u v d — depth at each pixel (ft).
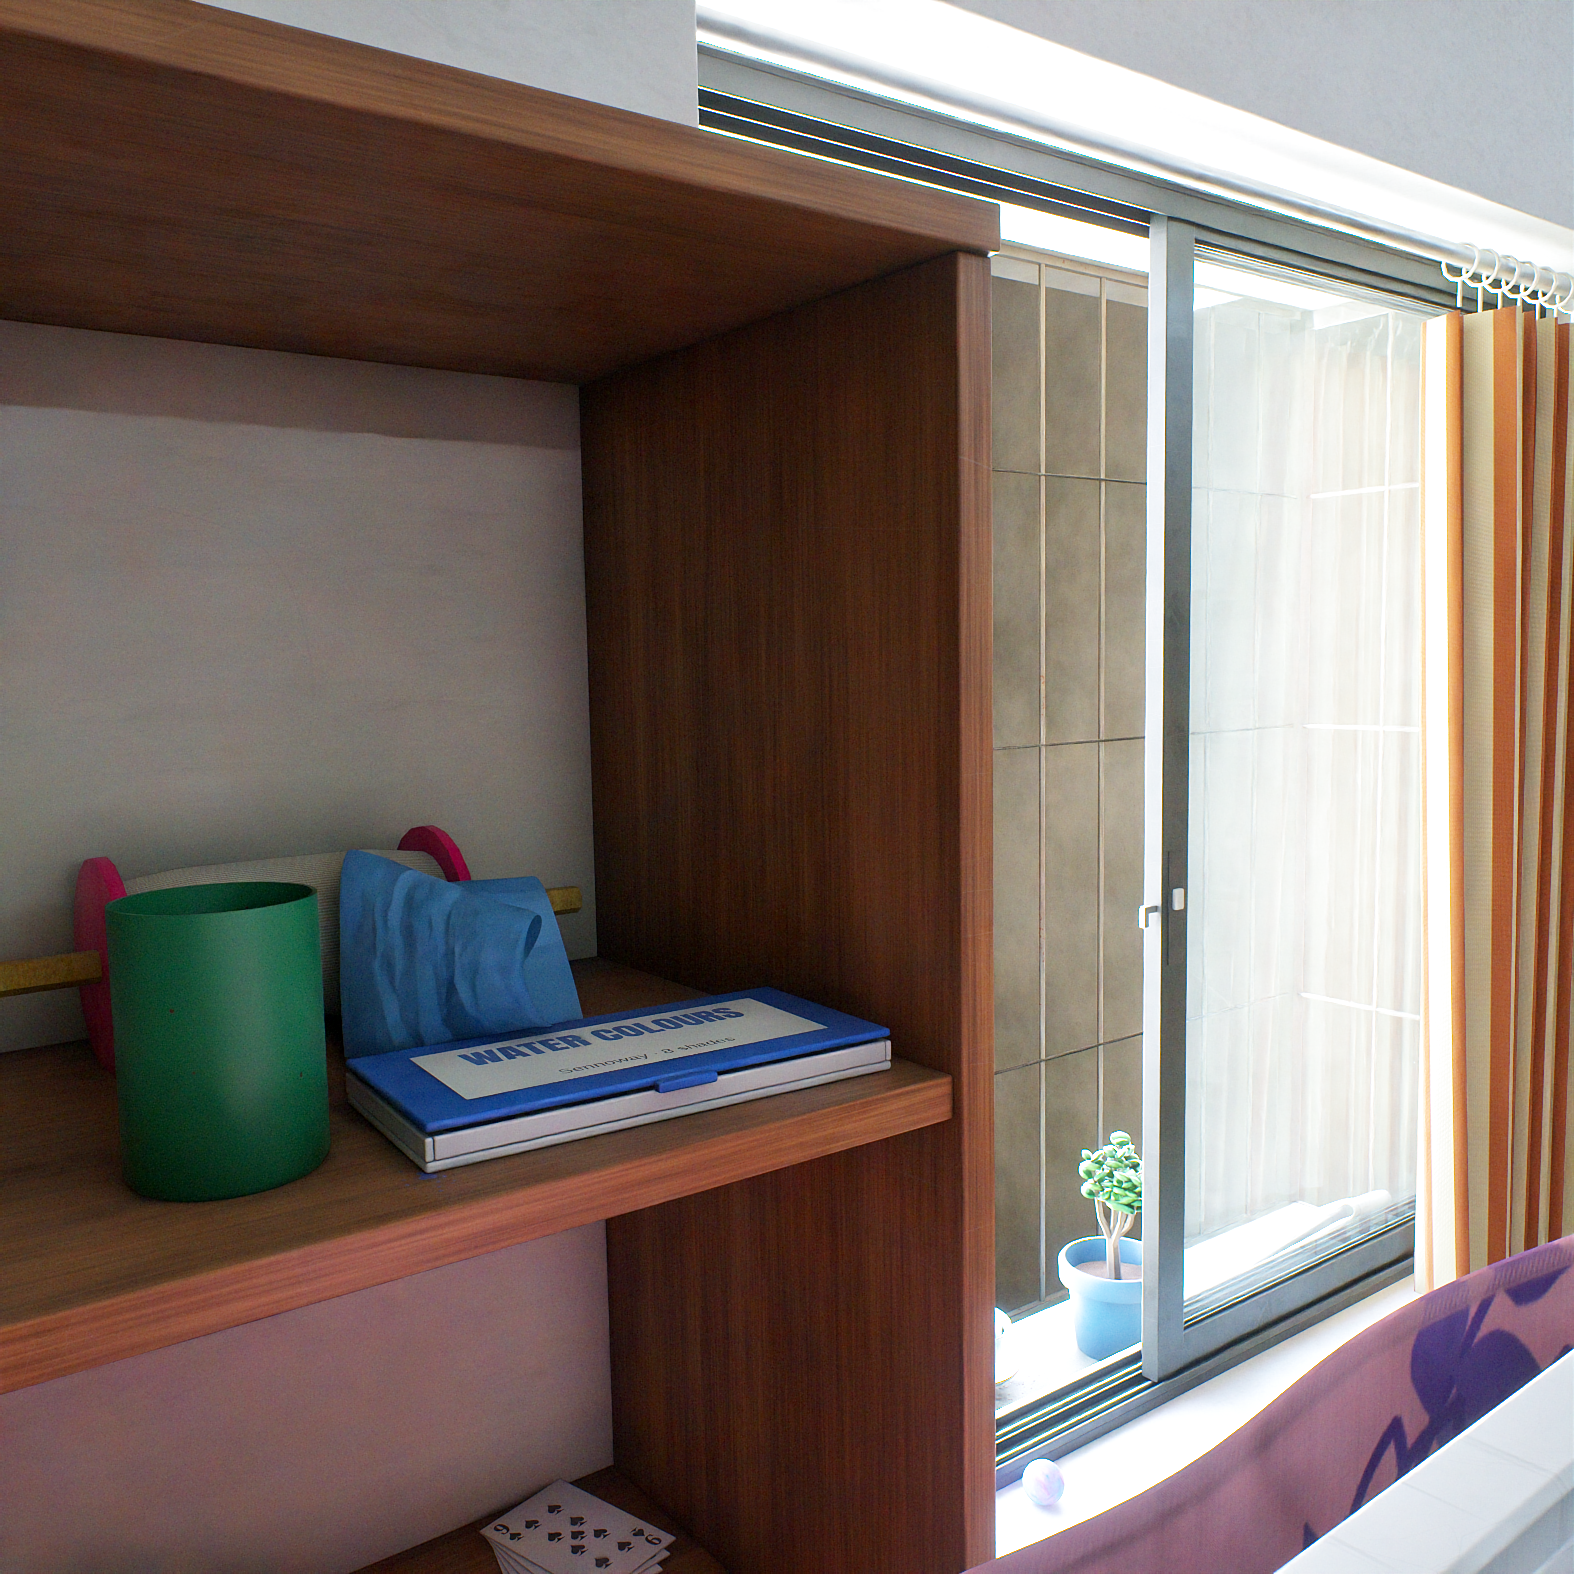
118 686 2.013
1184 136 3.665
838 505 1.868
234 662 2.108
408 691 2.274
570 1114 1.537
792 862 2.012
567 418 2.412
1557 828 4.846
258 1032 1.395
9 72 1.116
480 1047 1.726
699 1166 1.537
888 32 3.019
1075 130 3.348
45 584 1.948
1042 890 5.640
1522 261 4.705
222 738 2.105
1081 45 3.142
